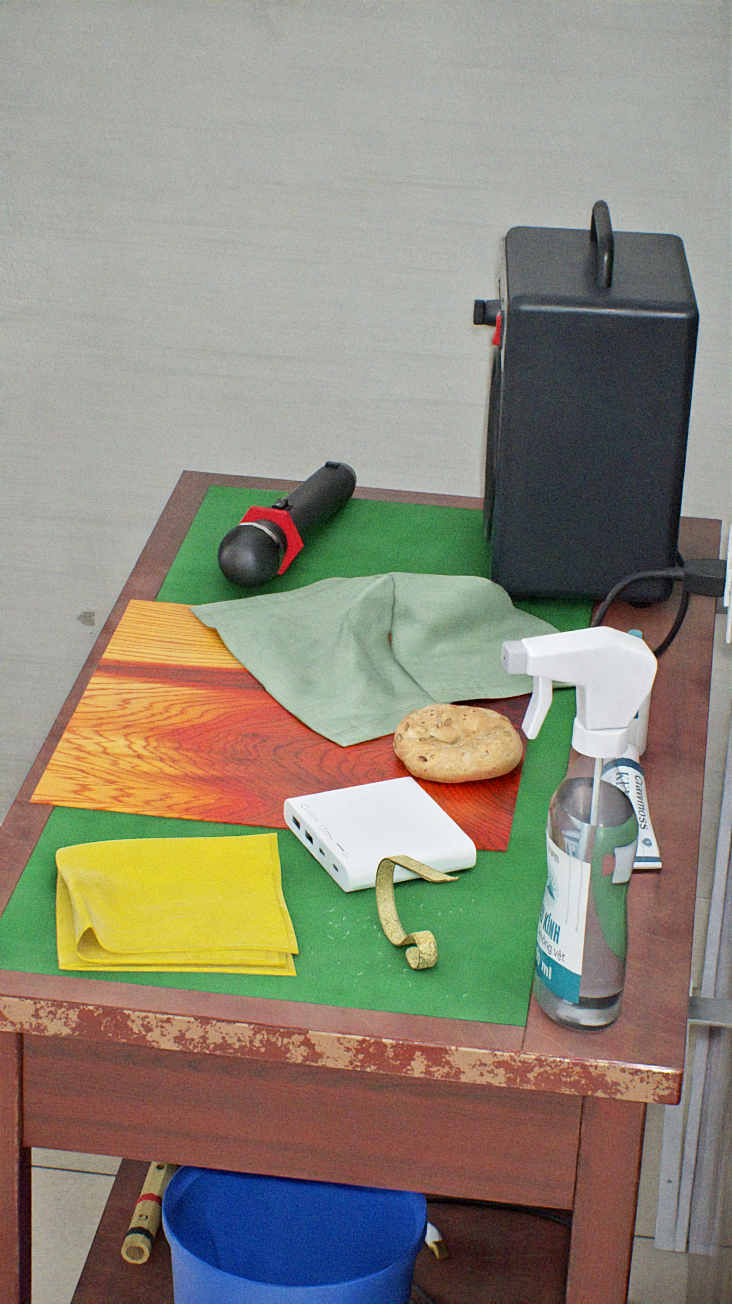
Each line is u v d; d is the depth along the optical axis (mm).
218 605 2461
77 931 1951
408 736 2217
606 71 3122
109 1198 2526
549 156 3166
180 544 2580
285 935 1991
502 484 2448
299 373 3302
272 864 2055
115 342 3315
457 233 3213
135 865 2050
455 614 2397
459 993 1944
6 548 3434
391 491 2710
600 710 1833
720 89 3114
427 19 3124
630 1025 1918
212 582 2511
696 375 3243
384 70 3152
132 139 3218
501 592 2427
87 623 3459
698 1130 3020
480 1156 1951
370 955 1982
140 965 1955
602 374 2404
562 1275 2459
